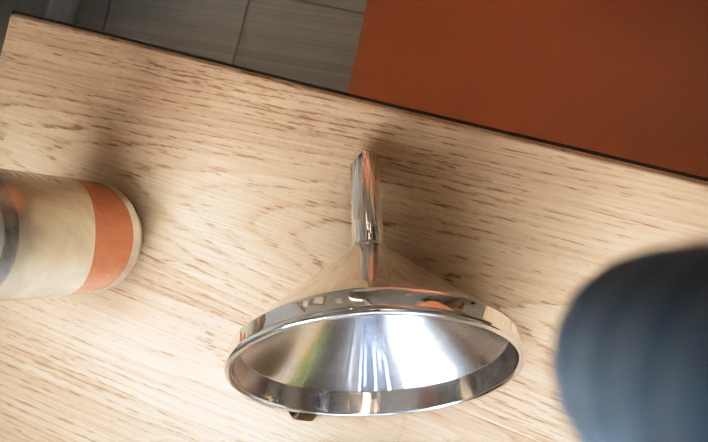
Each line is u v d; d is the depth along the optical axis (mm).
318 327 327
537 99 613
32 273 320
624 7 596
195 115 392
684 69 575
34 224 314
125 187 407
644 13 590
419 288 245
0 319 436
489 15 633
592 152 321
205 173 389
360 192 329
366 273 261
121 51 410
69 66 423
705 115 566
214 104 388
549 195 324
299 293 258
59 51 426
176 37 1268
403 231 348
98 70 415
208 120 389
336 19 1160
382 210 352
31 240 312
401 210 349
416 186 346
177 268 393
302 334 323
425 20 651
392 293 238
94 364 410
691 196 304
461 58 638
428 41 648
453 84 638
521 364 281
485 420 332
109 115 412
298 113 370
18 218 306
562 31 611
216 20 1240
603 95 595
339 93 365
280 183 372
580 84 602
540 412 323
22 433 427
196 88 392
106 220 362
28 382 427
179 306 392
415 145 347
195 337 388
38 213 318
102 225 358
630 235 312
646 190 310
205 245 387
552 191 324
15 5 1223
